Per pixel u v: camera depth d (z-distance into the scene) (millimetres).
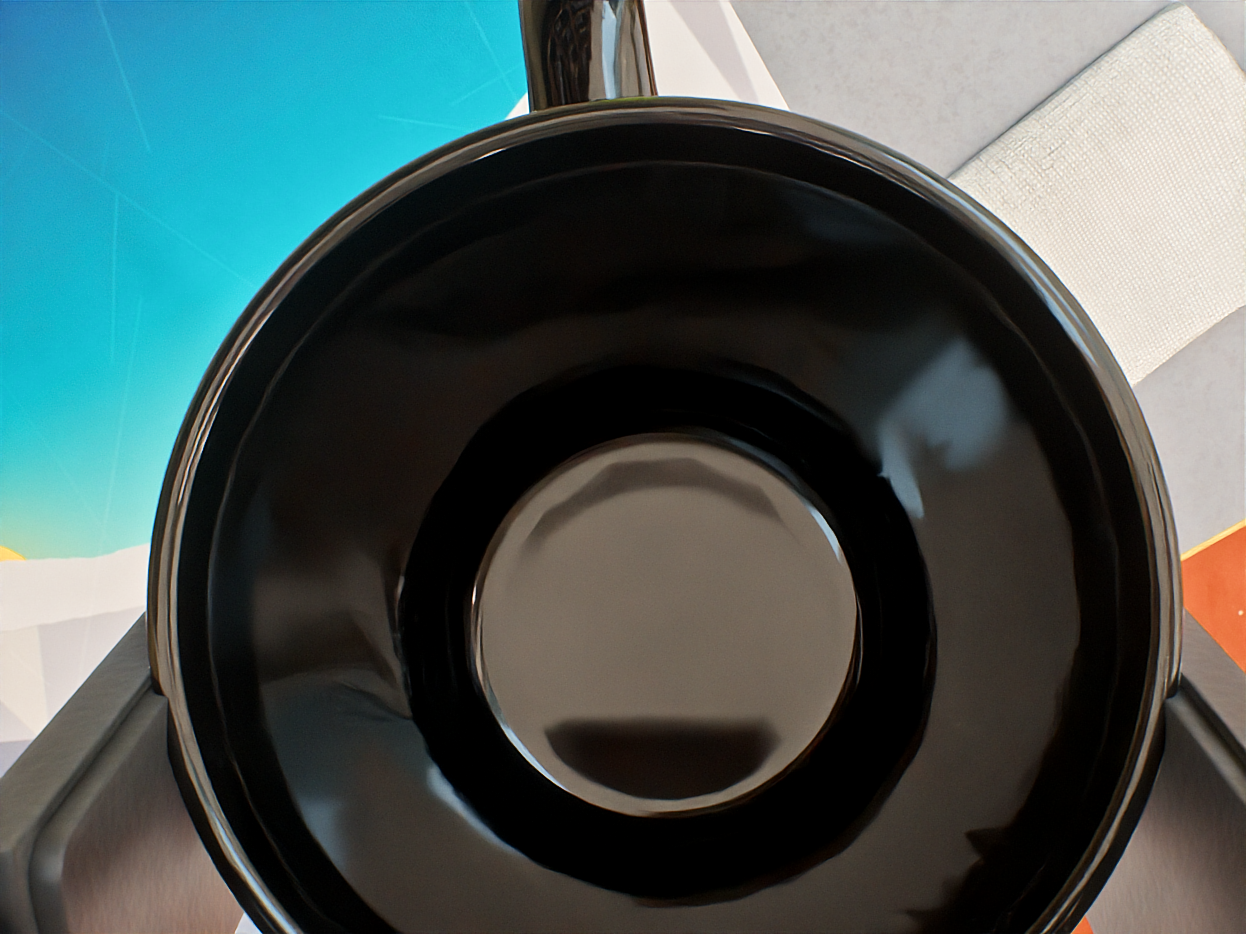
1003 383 121
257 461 117
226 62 390
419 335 138
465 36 391
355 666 156
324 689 140
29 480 420
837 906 137
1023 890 102
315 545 140
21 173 397
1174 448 433
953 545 162
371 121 396
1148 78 394
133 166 397
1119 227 407
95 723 97
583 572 215
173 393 415
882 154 108
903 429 161
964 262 111
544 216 125
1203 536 441
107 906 92
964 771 139
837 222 120
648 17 391
